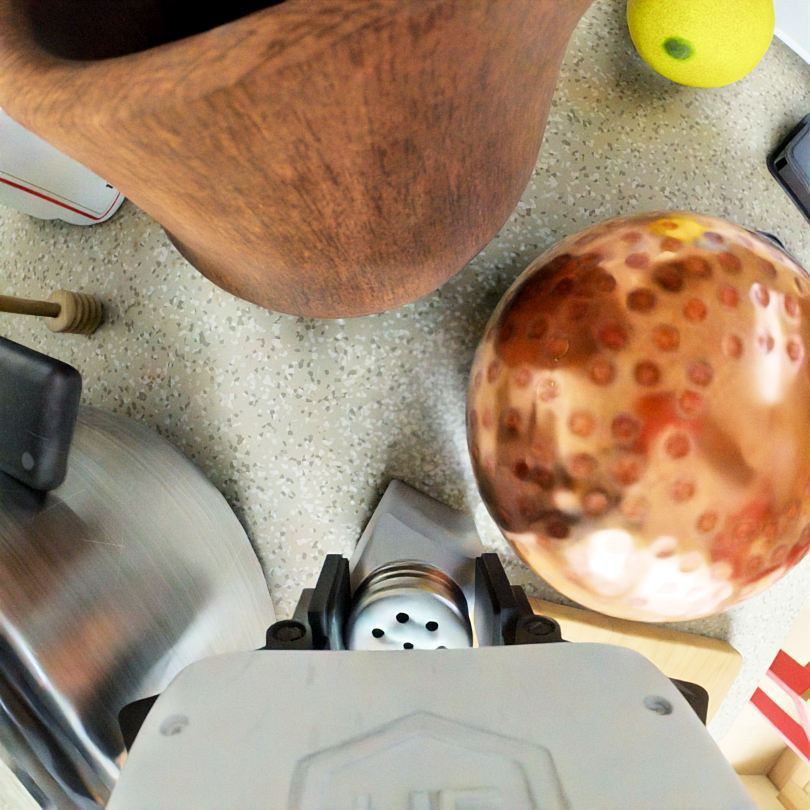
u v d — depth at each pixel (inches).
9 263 5.99
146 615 4.20
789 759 62.31
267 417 7.95
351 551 8.71
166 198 2.31
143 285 6.96
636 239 5.73
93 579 3.66
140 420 7.41
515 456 6.08
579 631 9.19
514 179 4.30
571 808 2.12
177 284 7.12
